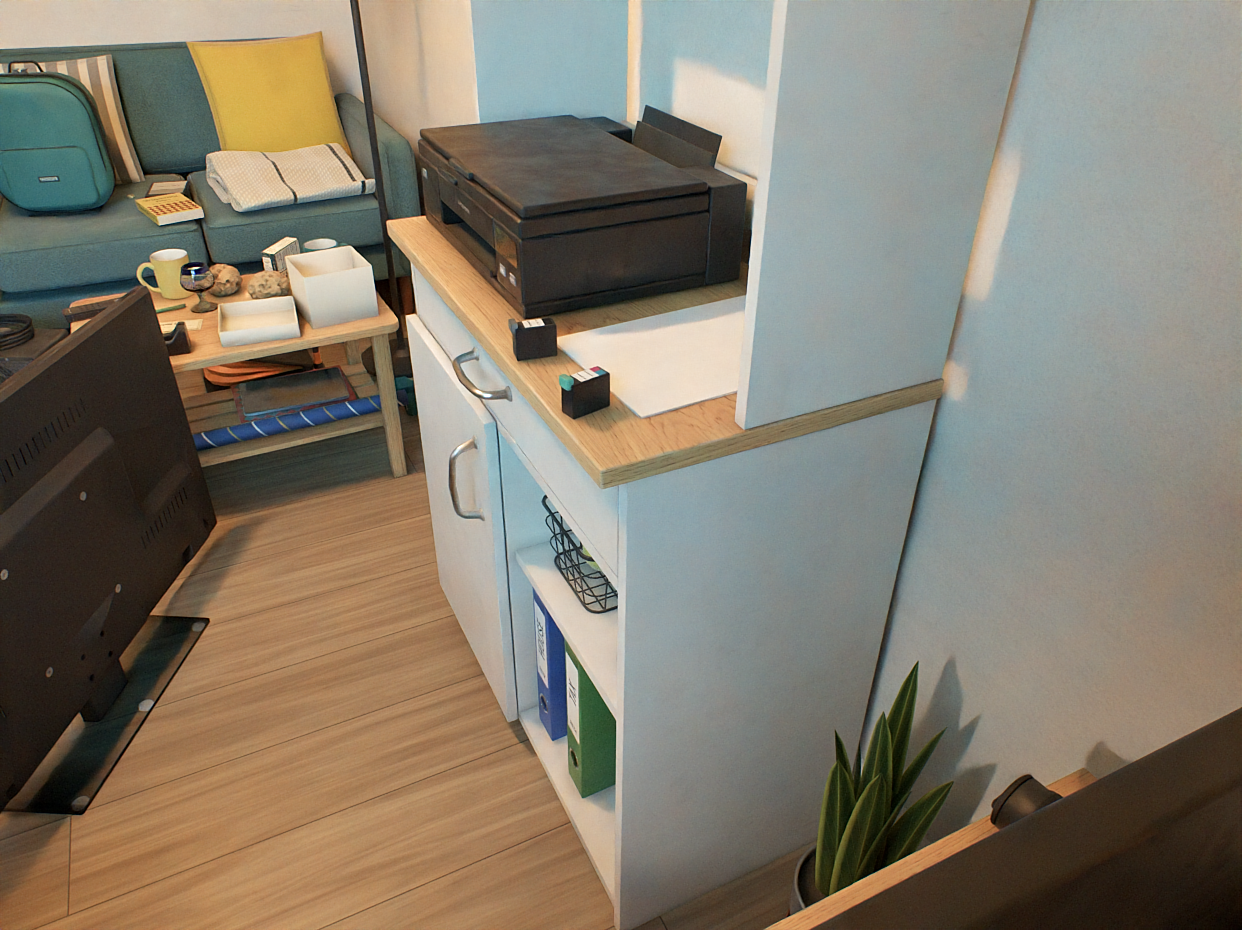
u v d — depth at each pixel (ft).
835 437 3.163
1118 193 2.596
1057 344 2.894
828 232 2.694
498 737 5.154
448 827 4.667
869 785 3.233
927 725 3.957
